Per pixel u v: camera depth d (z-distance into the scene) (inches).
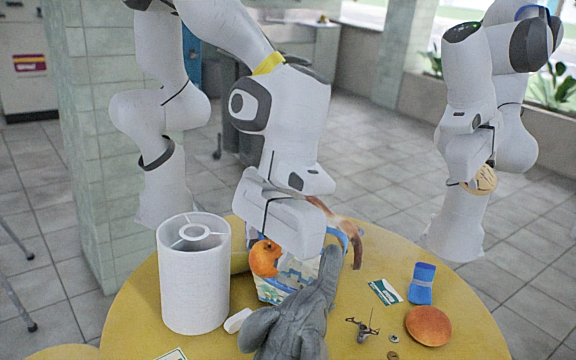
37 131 141.05
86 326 70.16
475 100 30.67
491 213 119.39
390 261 45.37
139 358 31.50
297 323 25.71
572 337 78.54
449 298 40.89
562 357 73.92
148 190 45.35
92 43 58.36
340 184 126.85
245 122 25.64
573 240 110.27
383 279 42.46
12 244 87.31
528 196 131.80
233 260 40.07
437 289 41.93
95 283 79.40
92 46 58.51
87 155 64.15
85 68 59.08
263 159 25.60
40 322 70.00
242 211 28.73
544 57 29.95
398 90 198.38
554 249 105.44
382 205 117.53
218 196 113.35
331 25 214.38
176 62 39.38
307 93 23.76
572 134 145.09
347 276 42.42
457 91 31.11
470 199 43.58
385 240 48.94
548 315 83.34
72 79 58.93
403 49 191.35
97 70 60.17
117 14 58.88
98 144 64.53
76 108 60.99
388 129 178.05
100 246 71.75
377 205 117.26
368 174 135.24
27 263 82.57
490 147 34.14
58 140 136.13
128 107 39.80
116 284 76.91
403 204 119.23
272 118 24.91
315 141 25.27
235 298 38.12
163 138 44.51
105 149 65.53
